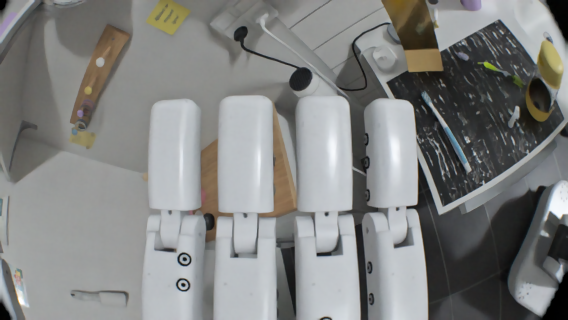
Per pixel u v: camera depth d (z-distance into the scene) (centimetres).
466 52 37.8
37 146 58.5
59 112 53.6
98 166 81.7
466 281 81.0
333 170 5.8
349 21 53.0
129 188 90.4
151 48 48.8
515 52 28.2
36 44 30.5
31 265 39.1
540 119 22.3
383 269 5.2
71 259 56.0
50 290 41.6
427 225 105.4
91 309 52.1
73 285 51.4
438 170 39.0
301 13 49.5
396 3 32.8
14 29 14.8
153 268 5.1
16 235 38.0
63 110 53.7
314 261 5.3
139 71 53.5
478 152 34.0
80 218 66.5
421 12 32.2
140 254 81.1
